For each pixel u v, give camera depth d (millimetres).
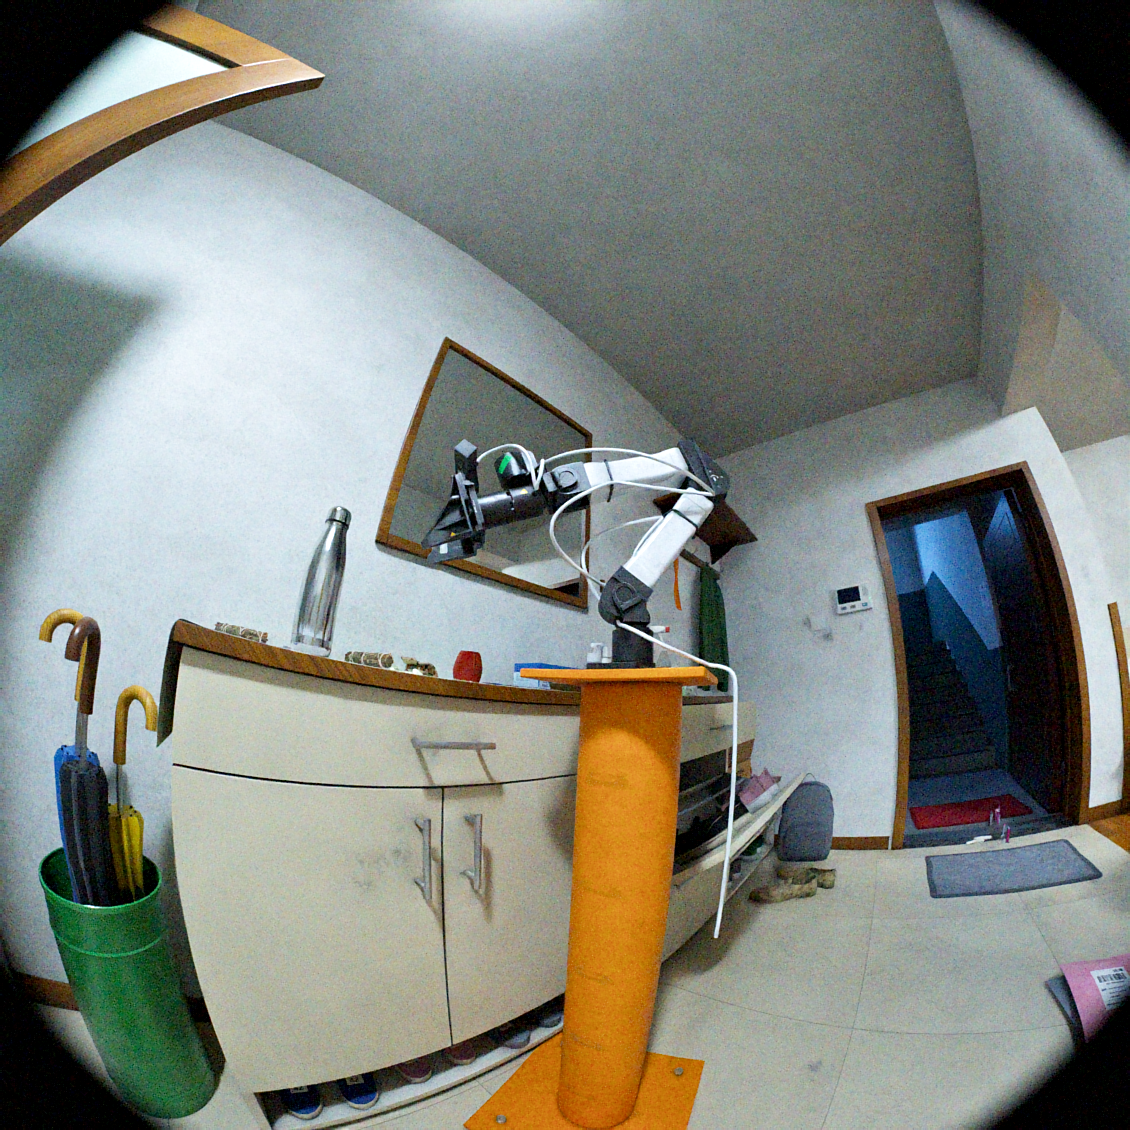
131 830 212
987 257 627
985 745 1851
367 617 776
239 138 413
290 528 671
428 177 859
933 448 1489
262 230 582
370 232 880
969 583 2398
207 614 507
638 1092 249
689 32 317
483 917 434
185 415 489
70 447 277
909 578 4980
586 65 475
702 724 874
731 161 758
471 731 527
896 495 1628
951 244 696
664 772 440
